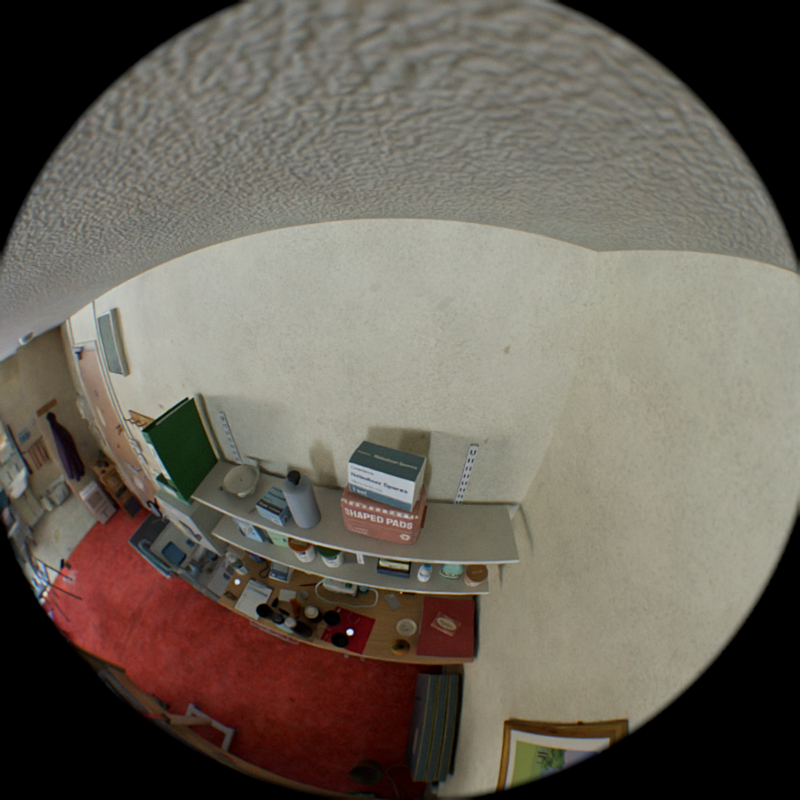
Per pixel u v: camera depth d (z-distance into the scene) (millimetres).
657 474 232
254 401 702
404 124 120
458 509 742
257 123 90
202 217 264
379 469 532
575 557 381
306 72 51
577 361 525
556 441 598
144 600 796
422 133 133
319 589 941
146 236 235
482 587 699
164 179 110
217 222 315
